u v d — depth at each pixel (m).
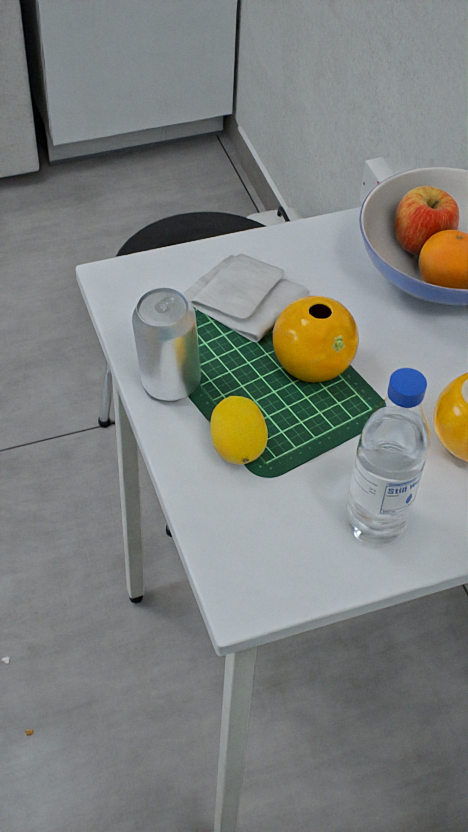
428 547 1.114
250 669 1.166
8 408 2.166
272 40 2.288
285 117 2.322
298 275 1.357
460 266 1.258
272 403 1.223
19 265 2.421
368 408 1.224
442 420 1.146
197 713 1.781
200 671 1.827
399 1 1.720
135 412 1.211
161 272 1.352
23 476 2.064
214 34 2.447
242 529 1.120
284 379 1.246
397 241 1.363
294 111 2.264
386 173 1.882
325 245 1.393
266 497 1.146
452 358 1.279
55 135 2.505
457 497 1.154
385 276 1.282
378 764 1.738
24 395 2.188
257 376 1.248
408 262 1.353
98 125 2.523
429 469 1.176
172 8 2.365
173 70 2.481
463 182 1.376
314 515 1.134
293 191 2.382
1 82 2.355
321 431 1.201
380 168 1.890
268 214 2.218
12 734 1.748
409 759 1.745
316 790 1.708
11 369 2.230
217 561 1.095
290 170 2.369
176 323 1.128
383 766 1.736
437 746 1.760
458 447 1.143
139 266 1.357
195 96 2.552
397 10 1.734
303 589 1.078
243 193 2.601
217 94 2.569
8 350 2.262
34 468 2.076
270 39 2.298
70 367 2.239
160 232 1.825
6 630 1.862
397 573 1.094
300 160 2.297
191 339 1.156
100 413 2.120
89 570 1.941
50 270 2.414
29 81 2.643
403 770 1.733
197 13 2.394
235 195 2.595
